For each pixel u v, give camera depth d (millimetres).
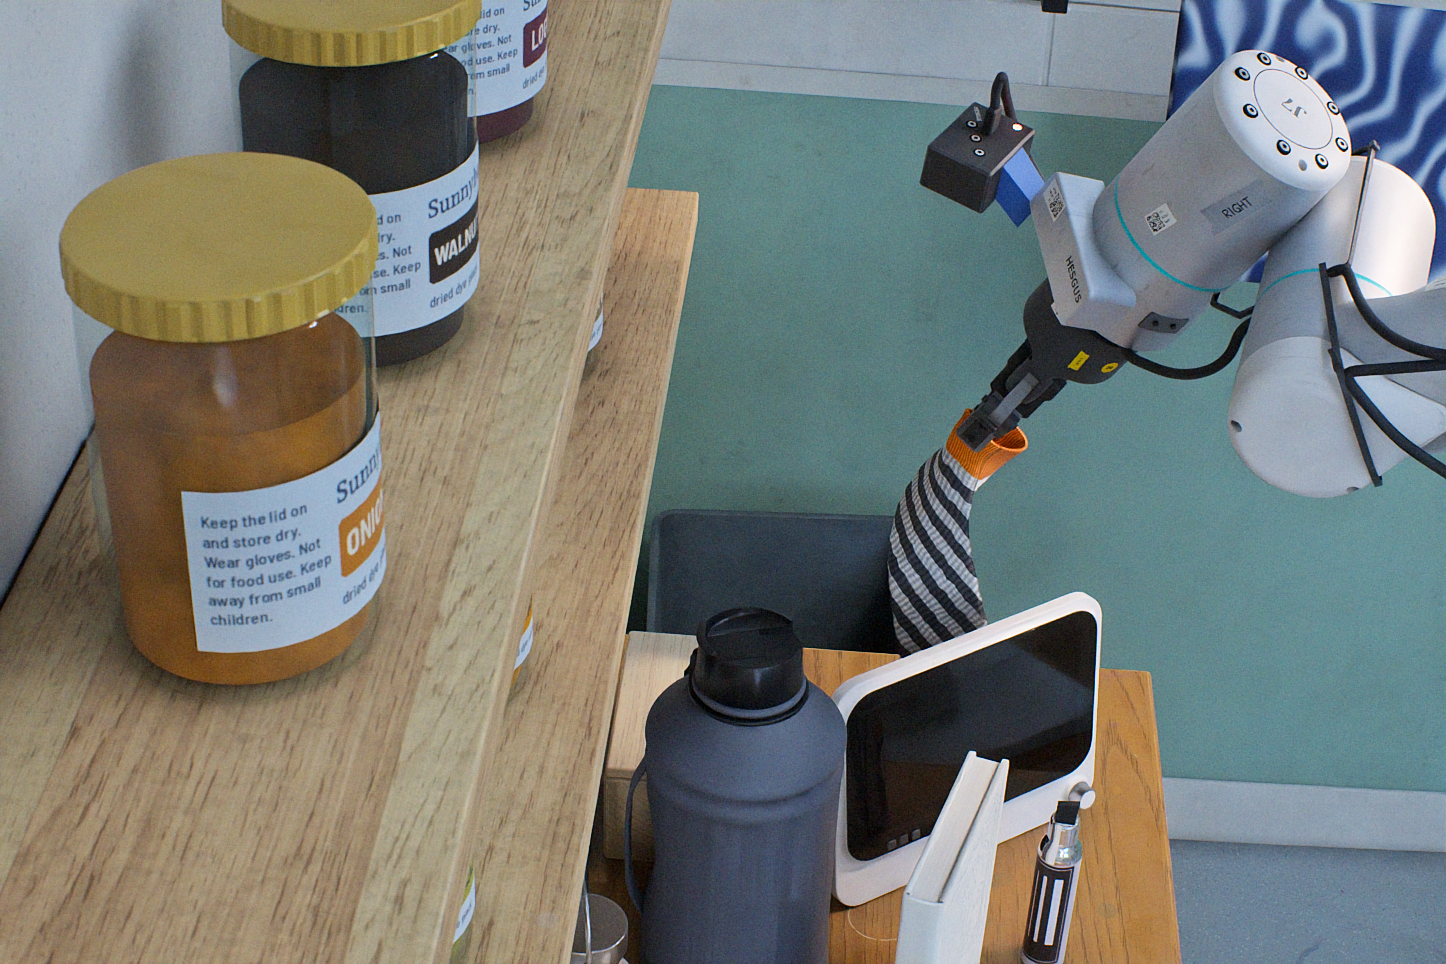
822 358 2778
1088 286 1455
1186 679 2993
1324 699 2999
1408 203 1431
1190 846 3117
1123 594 2929
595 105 1167
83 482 876
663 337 1563
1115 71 2566
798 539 2801
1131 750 1858
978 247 2689
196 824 724
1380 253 1391
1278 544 2877
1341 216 1410
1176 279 1453
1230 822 3107
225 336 699
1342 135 1408
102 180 903
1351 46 2195
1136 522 2872
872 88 2593
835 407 2812
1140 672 1941
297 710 773
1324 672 2976
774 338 2767
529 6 1092
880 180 2652
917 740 1662
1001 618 2959
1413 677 2973
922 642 1760
